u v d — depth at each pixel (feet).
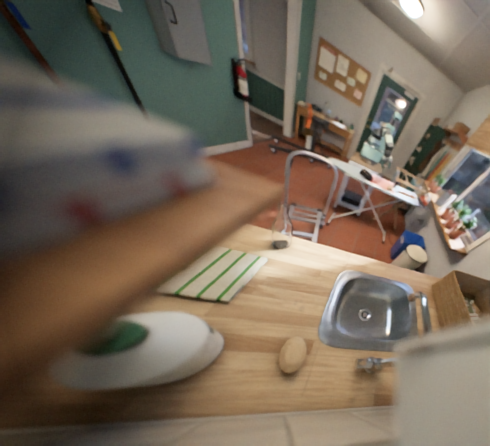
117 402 0.980
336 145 13.520
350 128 12.264
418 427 0.382
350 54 9.697
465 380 0.332
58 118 0.251
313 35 9.164
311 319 1.770
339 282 2.235
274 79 10.532
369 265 2.734
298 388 1.365
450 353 0.388
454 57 7.750
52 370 0.207
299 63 9.171
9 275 0.210
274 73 10.323
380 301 2.835
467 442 0.286
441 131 10.521
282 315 1.673
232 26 5.421
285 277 1.955
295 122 11.385
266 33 9.120
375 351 1.842
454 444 0.302
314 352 1.582
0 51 2.622
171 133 0.347
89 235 0.270
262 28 8.989
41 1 2.734
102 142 0.260
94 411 0.932
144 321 0.858
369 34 9.126
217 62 5.472
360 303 2.647
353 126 12.170
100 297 0.231
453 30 6.063
